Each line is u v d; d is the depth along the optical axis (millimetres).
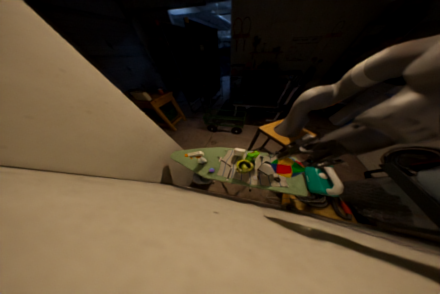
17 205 86
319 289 62
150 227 94
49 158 278
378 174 1278
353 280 77
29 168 254
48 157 276
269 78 3536
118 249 61
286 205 711
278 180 532
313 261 92
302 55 2835
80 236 65
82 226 76
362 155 1485
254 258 79
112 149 413
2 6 192
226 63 5351
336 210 736
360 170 1400
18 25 208
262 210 387
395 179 331
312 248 122
